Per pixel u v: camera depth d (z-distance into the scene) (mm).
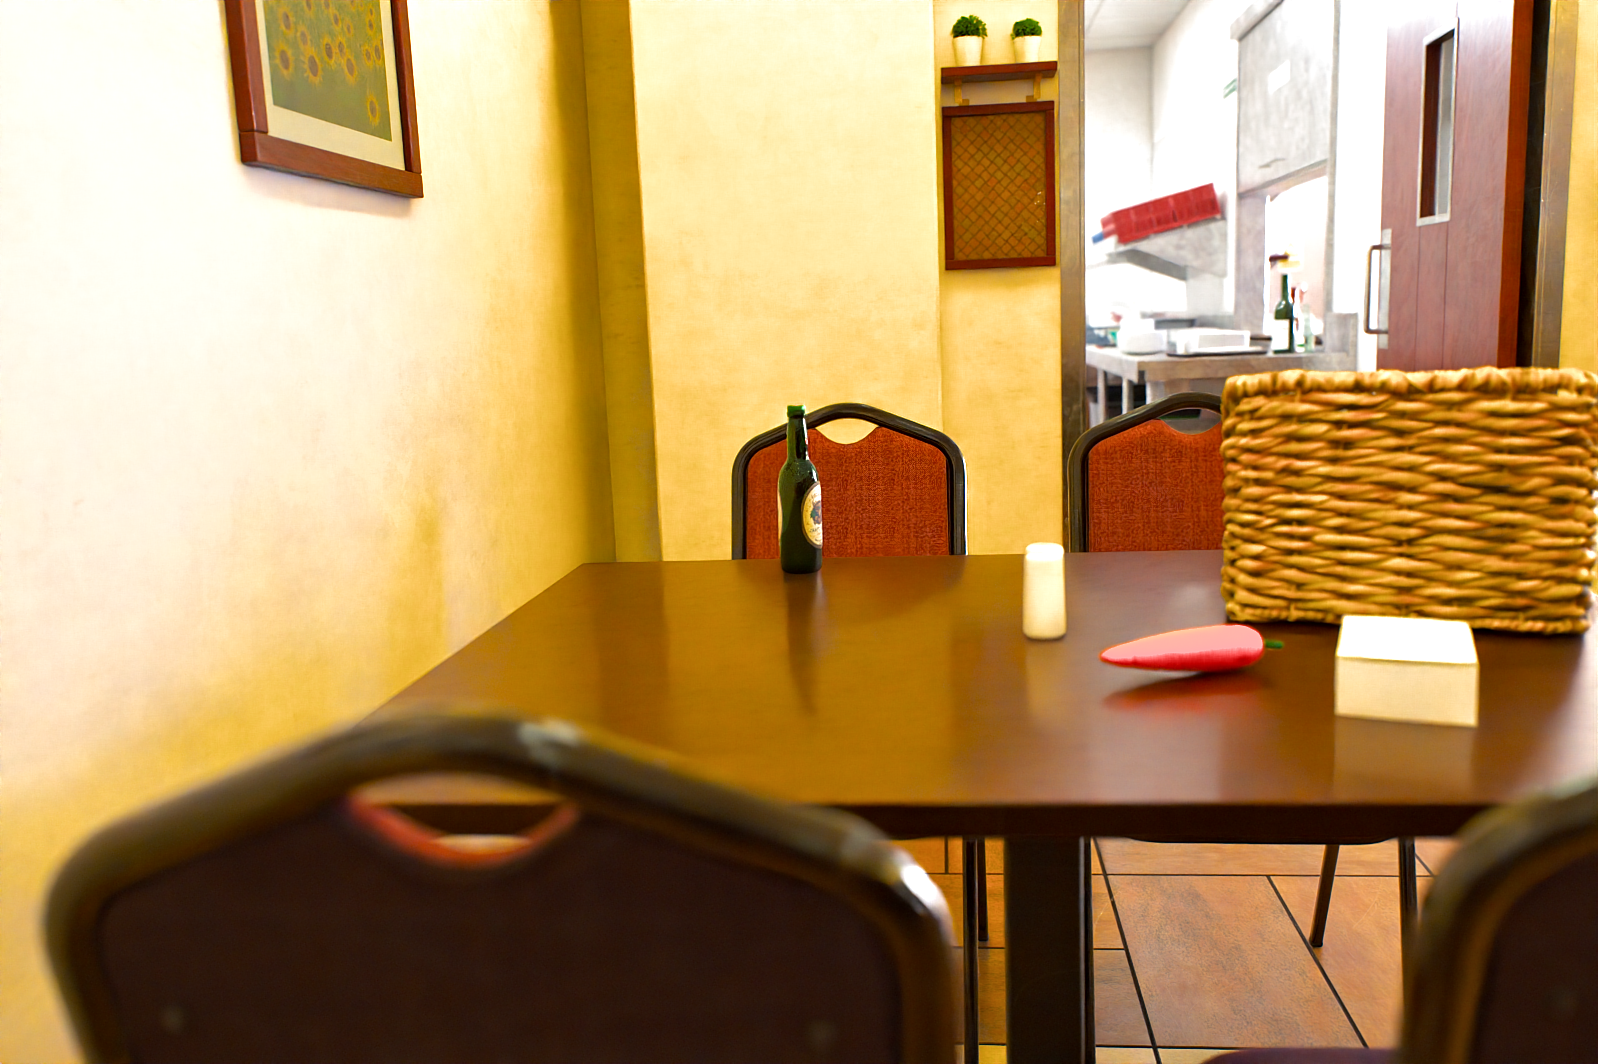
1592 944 531
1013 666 1260
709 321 2703
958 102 2957
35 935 1160
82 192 1246
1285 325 4629
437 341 2112
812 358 2694
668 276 2696
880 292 2658
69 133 1229
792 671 1274
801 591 1643
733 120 2630
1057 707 1125
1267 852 2621
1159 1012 2046
